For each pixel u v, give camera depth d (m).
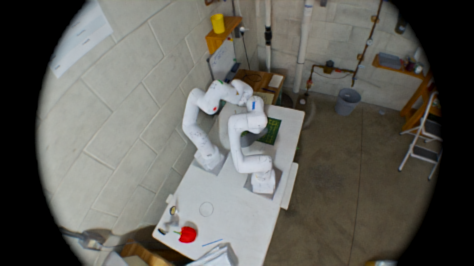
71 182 0.600
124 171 0.846
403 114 2.049
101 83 0.636
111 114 0.715
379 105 2.231
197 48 1.140
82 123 0.604
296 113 1.264
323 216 1.623
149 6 0.724
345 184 1.756
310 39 1.916
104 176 0.743
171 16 0.861
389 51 1.644
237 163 0.775
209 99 0.787
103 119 0.683
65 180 0.575
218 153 1.065
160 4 0.774
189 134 0.918
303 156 1.989
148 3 0.714
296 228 1.600
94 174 0.694
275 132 1.195
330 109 2.301
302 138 2.117
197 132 0.902
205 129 1.525
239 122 0.746
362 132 2.054
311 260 1.435
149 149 0.976
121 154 0.808
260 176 0.864
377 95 2.126
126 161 0.845
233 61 1.670
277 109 1.306
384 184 1.688
